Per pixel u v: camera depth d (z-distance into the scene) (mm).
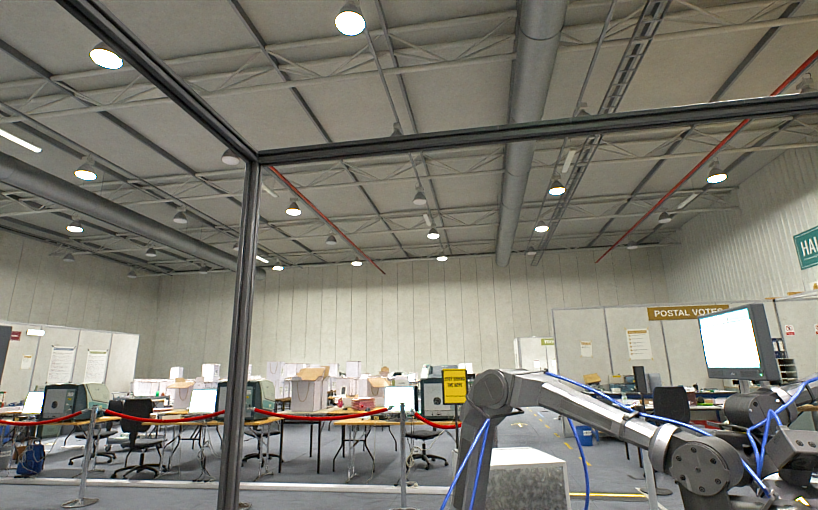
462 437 716
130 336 12798
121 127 13666
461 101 13017
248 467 6286
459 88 12411
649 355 8567
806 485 574
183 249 21237
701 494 461
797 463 557
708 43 10857
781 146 14121
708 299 22656
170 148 15395
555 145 15714
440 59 10018
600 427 556
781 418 632
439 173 17781
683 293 25419
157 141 14916
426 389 5222
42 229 23248
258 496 4805
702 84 12446
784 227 16784
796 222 16153
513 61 11063
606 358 8686
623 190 19878
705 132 15032
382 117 13761
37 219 22082
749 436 626
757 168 17897
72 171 16980
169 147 15326
